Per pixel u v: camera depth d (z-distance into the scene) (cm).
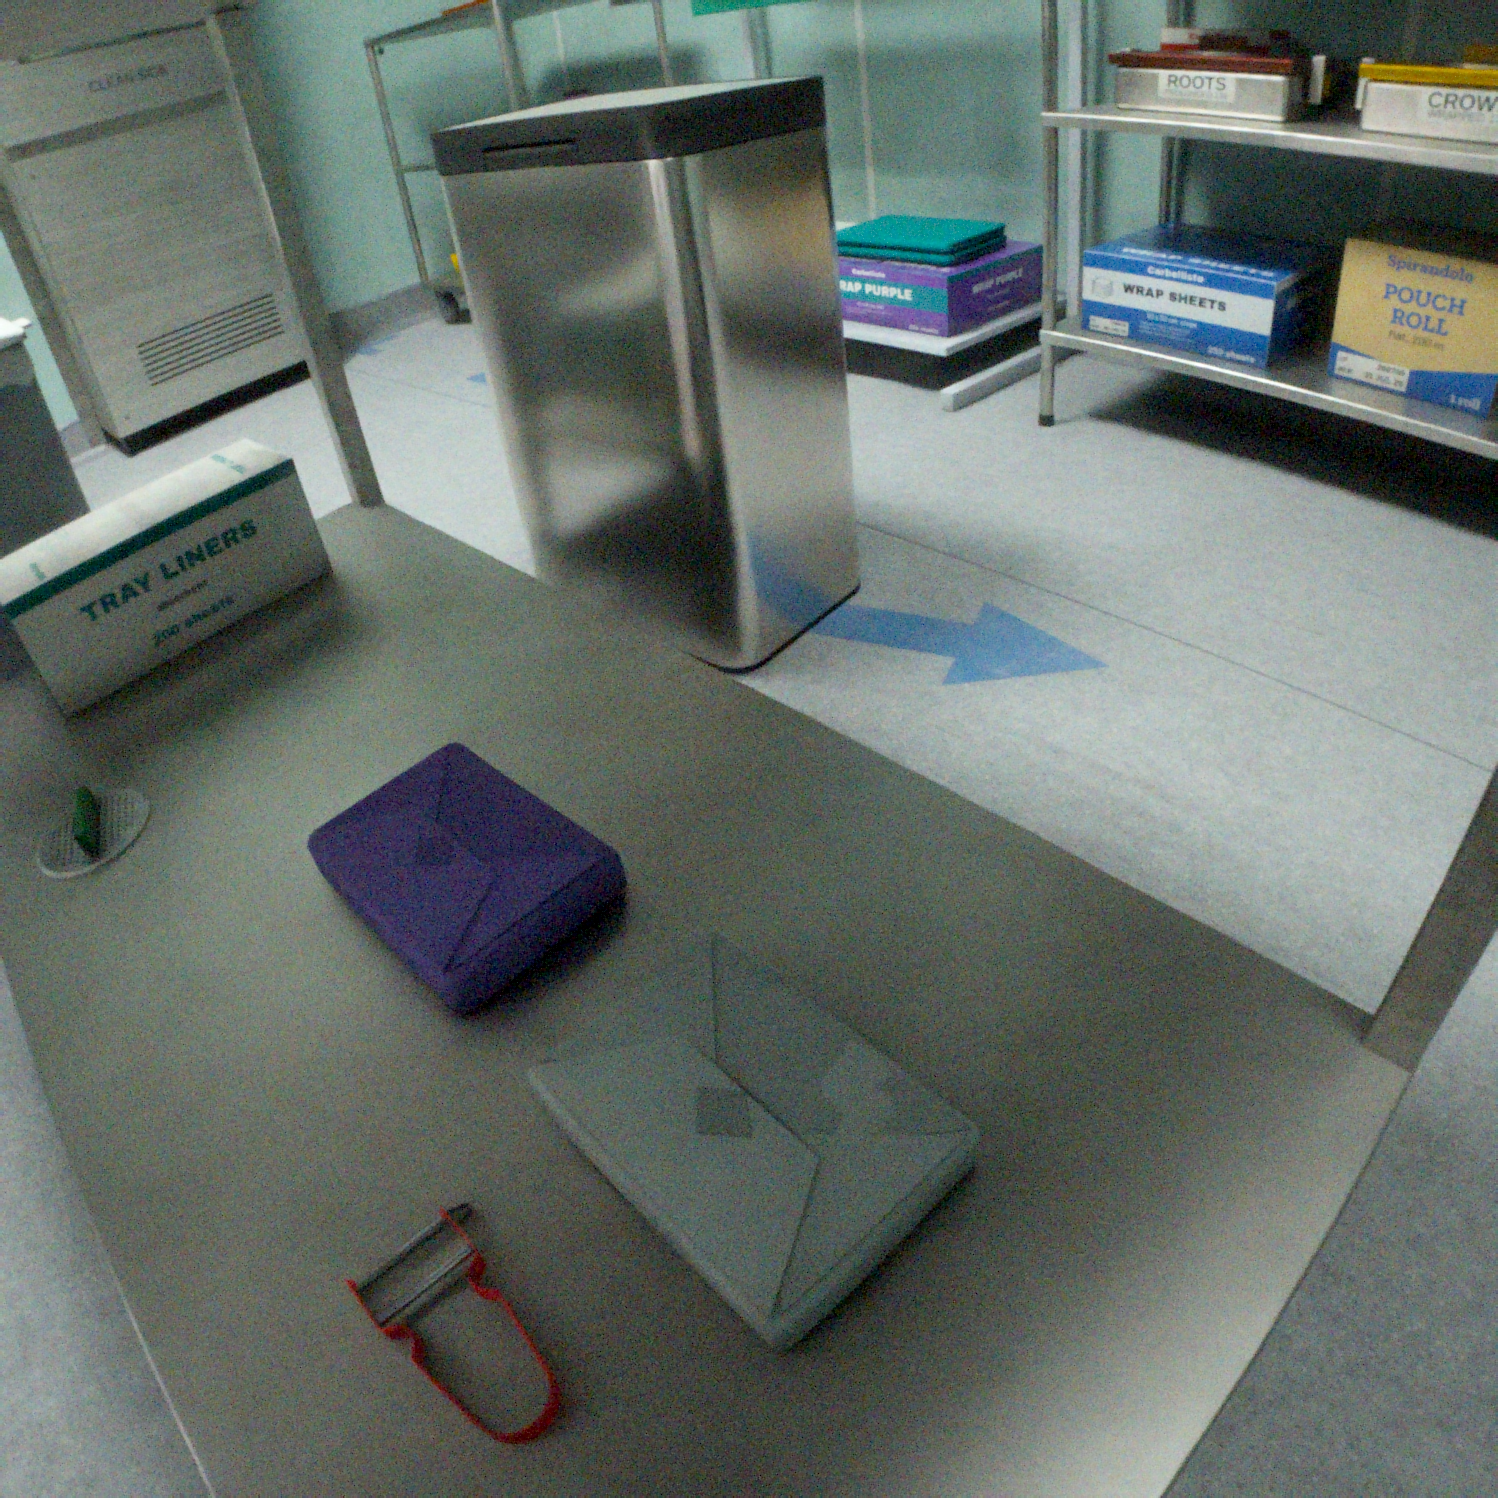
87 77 186.4
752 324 100.8
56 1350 64.0
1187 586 128.4
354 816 72.9
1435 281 119.3
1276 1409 53.8
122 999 66.2
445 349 264.2
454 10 210.0
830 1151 48.5
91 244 205.3
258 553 108.1
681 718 84.5
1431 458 153.7
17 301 218.2
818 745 79.7
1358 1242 61.1
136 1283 49.0
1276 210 162.8
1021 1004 58.7
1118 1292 44.4
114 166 200.9
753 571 116.0
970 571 136.7
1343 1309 57.8
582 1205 51.7
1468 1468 48.7
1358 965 79.3
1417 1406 52.0
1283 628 118.8
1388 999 49.5
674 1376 44.0
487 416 212.1
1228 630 119.7
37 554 97.7
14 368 100.3
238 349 243.4
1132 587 129.5
